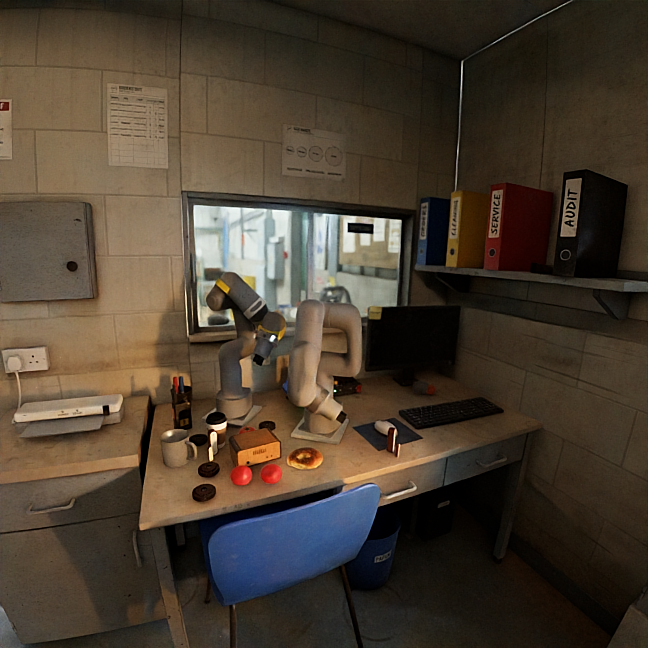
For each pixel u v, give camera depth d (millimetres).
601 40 1002
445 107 1631
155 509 803
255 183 1370
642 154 960
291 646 1109
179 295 1350
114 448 984
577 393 1235
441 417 1297
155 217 1255
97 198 1165
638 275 1010
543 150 1284
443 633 1155
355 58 1409
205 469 945
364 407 1420
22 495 866
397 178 1613
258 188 1379
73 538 945
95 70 1066
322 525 811
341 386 1524
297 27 1290
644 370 1016
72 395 1266
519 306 1458
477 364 1704
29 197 1078
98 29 1035
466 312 1753
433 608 1258
